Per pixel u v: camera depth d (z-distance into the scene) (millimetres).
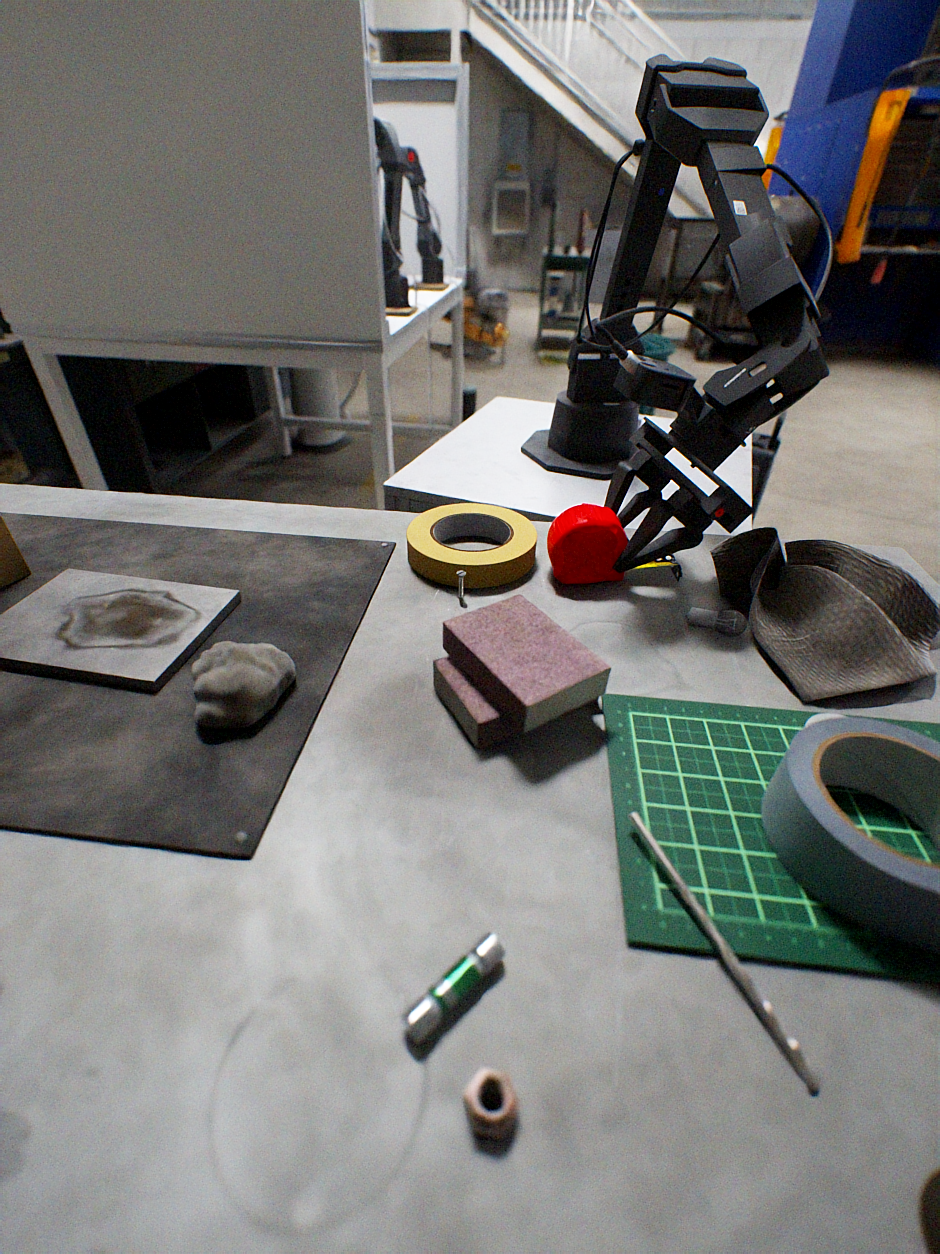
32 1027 248
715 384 466
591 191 8260
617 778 355
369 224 1288
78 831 320
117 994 259
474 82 7713
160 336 1504
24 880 300
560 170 8160
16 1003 255
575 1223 204
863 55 4691
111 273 1422
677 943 277
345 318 1412
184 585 502
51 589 493
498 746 380
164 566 546
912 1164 218
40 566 542
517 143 7893
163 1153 216
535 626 404
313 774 359
